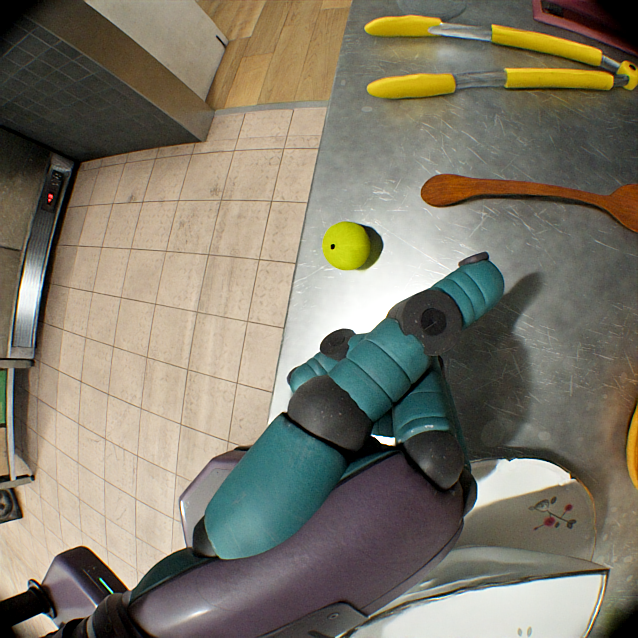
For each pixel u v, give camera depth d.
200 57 1.319
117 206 1.558
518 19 0.220
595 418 0.196
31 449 1.723
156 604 0.074
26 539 1.789
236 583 0.074
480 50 0.232
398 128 0.252
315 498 0.081
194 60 1.293
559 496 0.187
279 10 1.378
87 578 0.415
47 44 0.668
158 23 1.031
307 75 1.293
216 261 1.348
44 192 1.521
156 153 1.507
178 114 1.222
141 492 1.411
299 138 1.280
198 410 1.333
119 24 0.876
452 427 0.093
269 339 1.260
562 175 0.212
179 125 1.278
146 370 1.425
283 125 1.306
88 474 1.531
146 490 1.402
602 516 0.185
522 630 0.155
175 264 1.410
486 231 0.229
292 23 1.344
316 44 1.294
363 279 0.254
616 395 0.192
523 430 0.213
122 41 0.855
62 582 0.410
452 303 0.095
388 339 0.094
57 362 1.639
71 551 0.450
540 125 0.217
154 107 1.132
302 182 1.262
